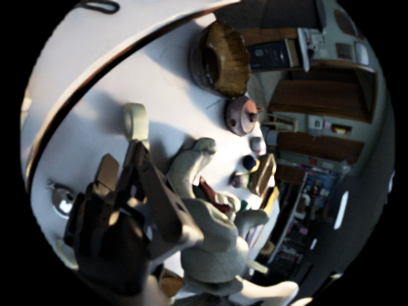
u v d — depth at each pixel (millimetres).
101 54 102
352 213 1898
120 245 55
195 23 249
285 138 3053
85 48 88
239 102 335
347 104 1720
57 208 113
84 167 158
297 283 2931
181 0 145
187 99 274
